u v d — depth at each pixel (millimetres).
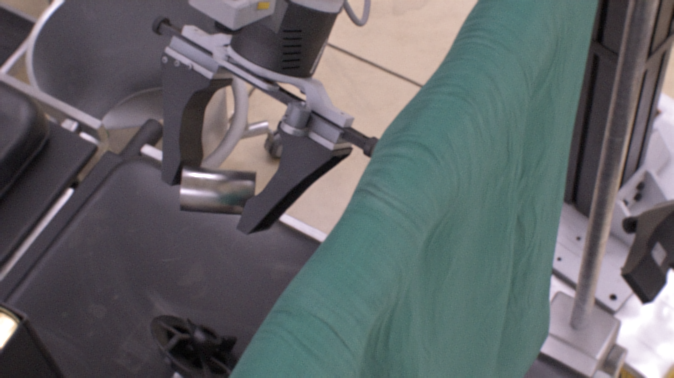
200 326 1002
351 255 452
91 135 1266
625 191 1432
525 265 693
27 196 1194
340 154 805
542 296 791
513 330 760
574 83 609
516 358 808
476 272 587
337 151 800
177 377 1009
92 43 1978
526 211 636
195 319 1058
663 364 1407
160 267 1086
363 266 453
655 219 870
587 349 1076
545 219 682
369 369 517
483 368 691
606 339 1079
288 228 1101
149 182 1133
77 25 1935
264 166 2141
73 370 1045
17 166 1185
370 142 788
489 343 669
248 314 1058
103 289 1080
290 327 439
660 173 1519
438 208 480
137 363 1042
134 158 1151
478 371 688
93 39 1974
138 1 1949
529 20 504
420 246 479
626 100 800
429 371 578
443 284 544
